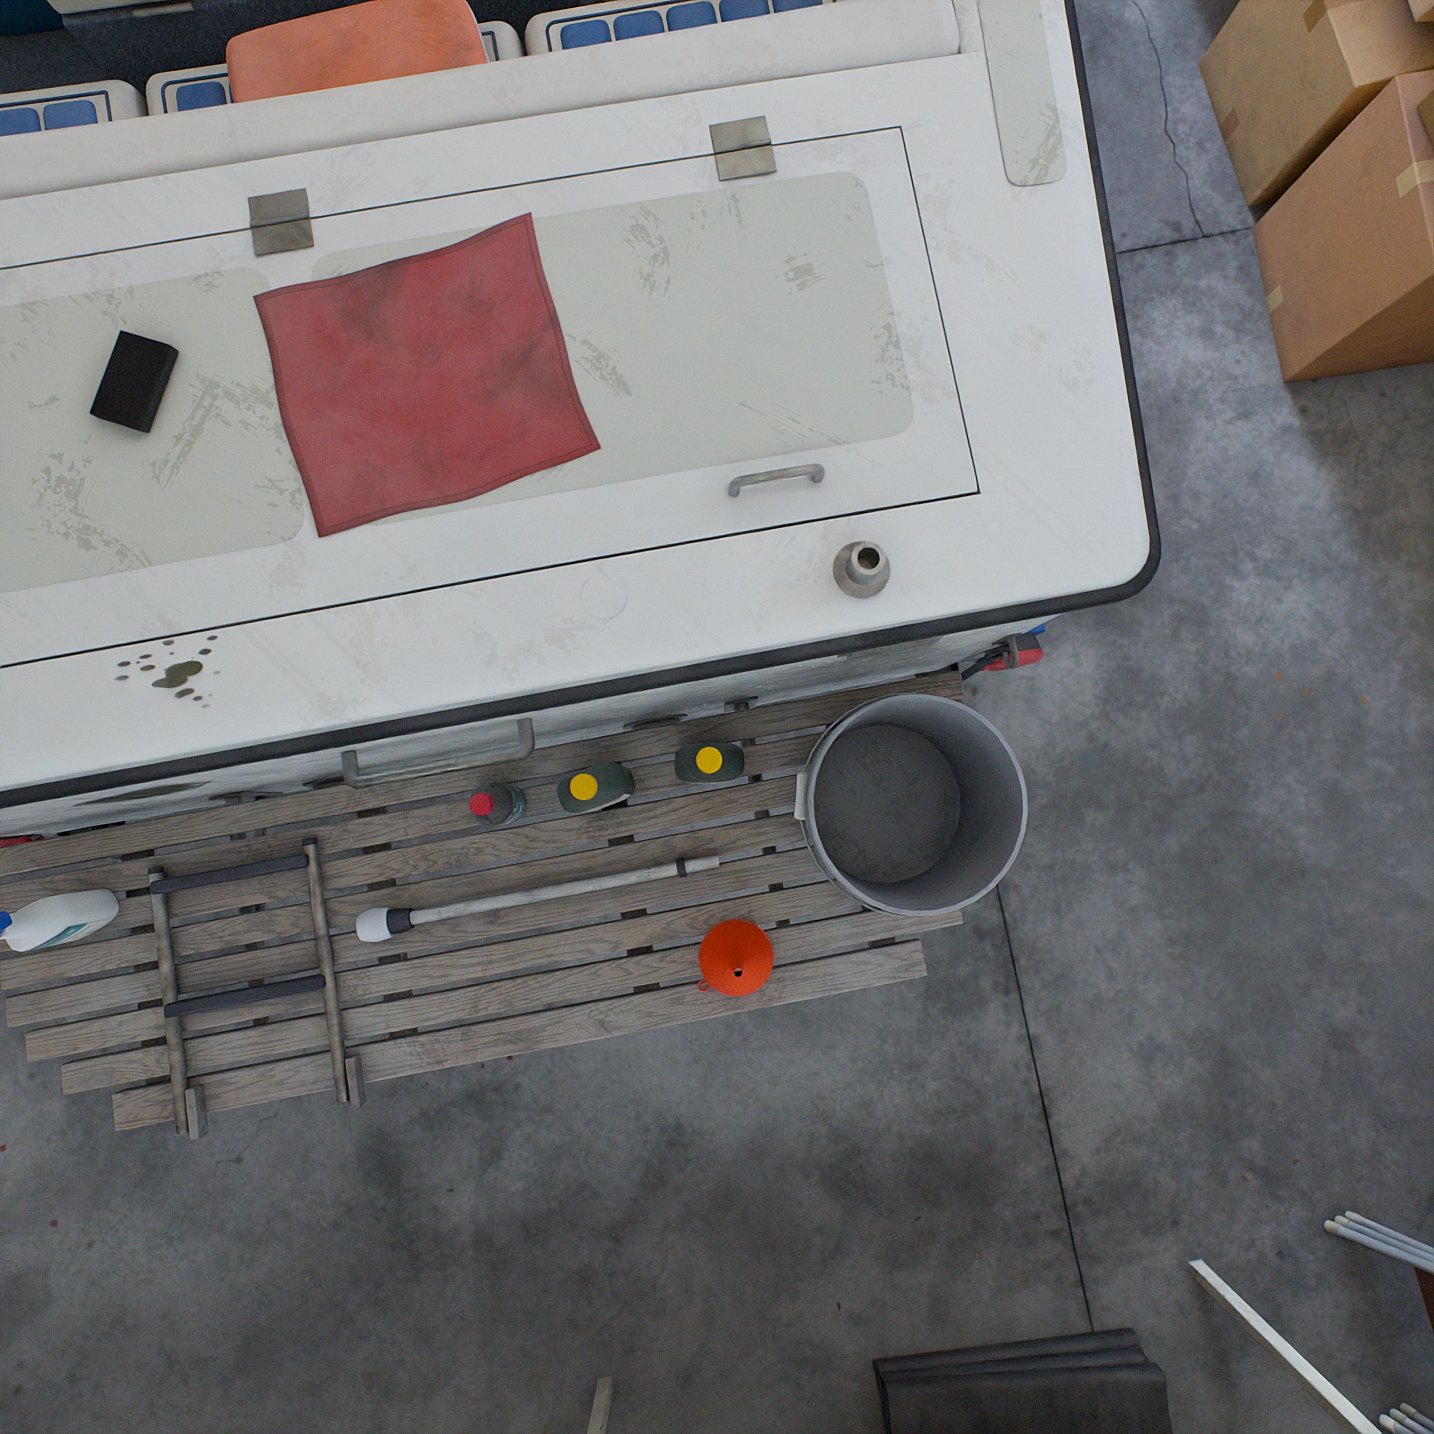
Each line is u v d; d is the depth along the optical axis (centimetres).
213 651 101.6
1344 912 223.3
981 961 222.4
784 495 103.5
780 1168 217.1
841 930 147.7
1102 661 230.7
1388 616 231.7
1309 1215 215.4
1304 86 217.6
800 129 108.0
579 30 138.1
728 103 107.9
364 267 104.8
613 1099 219.1
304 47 131.5
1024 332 107.0
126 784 109.2
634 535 102.6
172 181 106.0
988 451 105.4
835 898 148.3
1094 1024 220.5
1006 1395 197.4
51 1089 220.0
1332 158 213.3
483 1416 211.2
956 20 110.9
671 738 151.4
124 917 148.4
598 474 103.1
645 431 103.6
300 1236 215.9
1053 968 222.1
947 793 149.4
